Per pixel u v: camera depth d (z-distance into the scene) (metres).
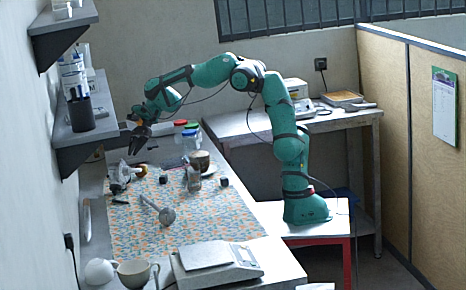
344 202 2.949
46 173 1.803
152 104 2.910
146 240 2.449
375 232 3.880
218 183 2.863
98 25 3.610
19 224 1.190
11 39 1.518
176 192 2.843
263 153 4.072
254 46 3.770
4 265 0.981
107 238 2.524
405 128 3.428
